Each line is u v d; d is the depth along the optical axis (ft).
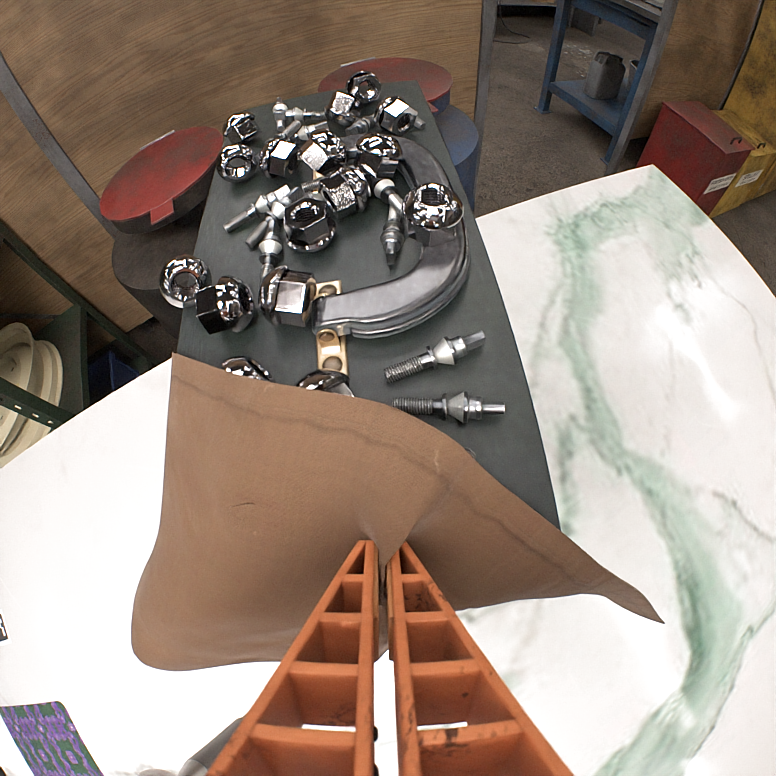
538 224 1.754
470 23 2.359
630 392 1.394
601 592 0.415
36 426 2.291
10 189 1.724
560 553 0.341
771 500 1.138
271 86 2.315
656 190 1.853
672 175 4.162
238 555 0.339
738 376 1.373
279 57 2.126
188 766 0.389
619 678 0.981
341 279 0.535
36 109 1.414
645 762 0.793
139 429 1.478
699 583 1.071
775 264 4.496
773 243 4.686
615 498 1.245
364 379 0.473
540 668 1.040
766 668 0.832
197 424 0.401
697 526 1.160
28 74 1.160
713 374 1.390
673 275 1.603
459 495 0.321
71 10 0.992
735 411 1.314
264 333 0.510
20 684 0.960
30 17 0.810
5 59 0.927
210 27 1.681
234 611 0.341
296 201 0.567
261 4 1.689
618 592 0.417
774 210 5.051
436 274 0.467
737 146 3.211
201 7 1.516
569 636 1.074
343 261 0.547
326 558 0.339
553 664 1.040
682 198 1.828
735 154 3.252
